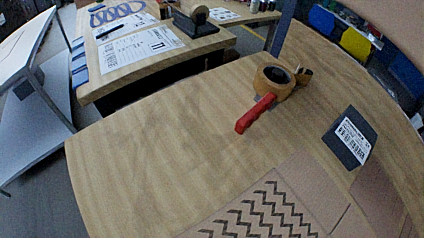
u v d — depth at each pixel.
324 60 0.402
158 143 0.354
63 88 1.343
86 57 0.529
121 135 0.358
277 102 0.430
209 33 0.607
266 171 0.330
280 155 0.350
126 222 0.258
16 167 0.829
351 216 0.257
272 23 1.254
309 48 0.426
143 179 0.308
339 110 0.425
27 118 1.113
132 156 0.333
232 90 0.450
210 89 0.448
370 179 0.306
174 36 0.600
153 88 0.696
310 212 0.273
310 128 0.394
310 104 0.441
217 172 0.326
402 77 2.284
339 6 2.961
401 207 0.241
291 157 0.341
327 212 0.270
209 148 0.354
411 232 0.178
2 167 0.782
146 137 0.360
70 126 1.002
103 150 0.334
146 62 0.505
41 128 1.071
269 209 0.280
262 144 0.364
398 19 0.092
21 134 1.008
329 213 0.268
